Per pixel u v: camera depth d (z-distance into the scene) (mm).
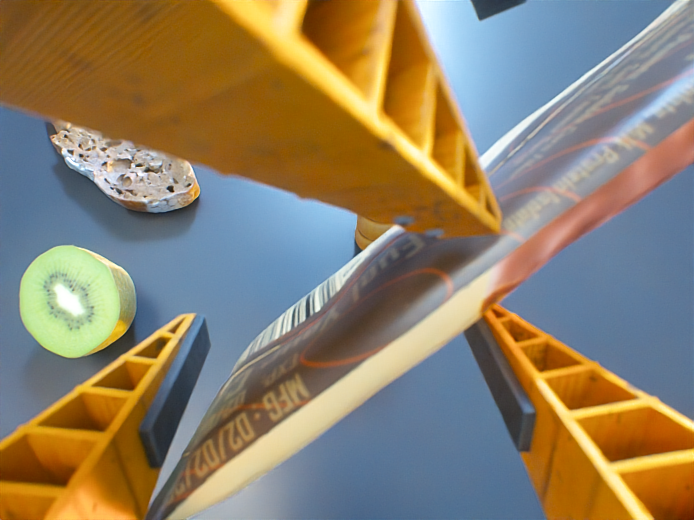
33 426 64
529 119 93
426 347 68
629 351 258
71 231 278
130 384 81
